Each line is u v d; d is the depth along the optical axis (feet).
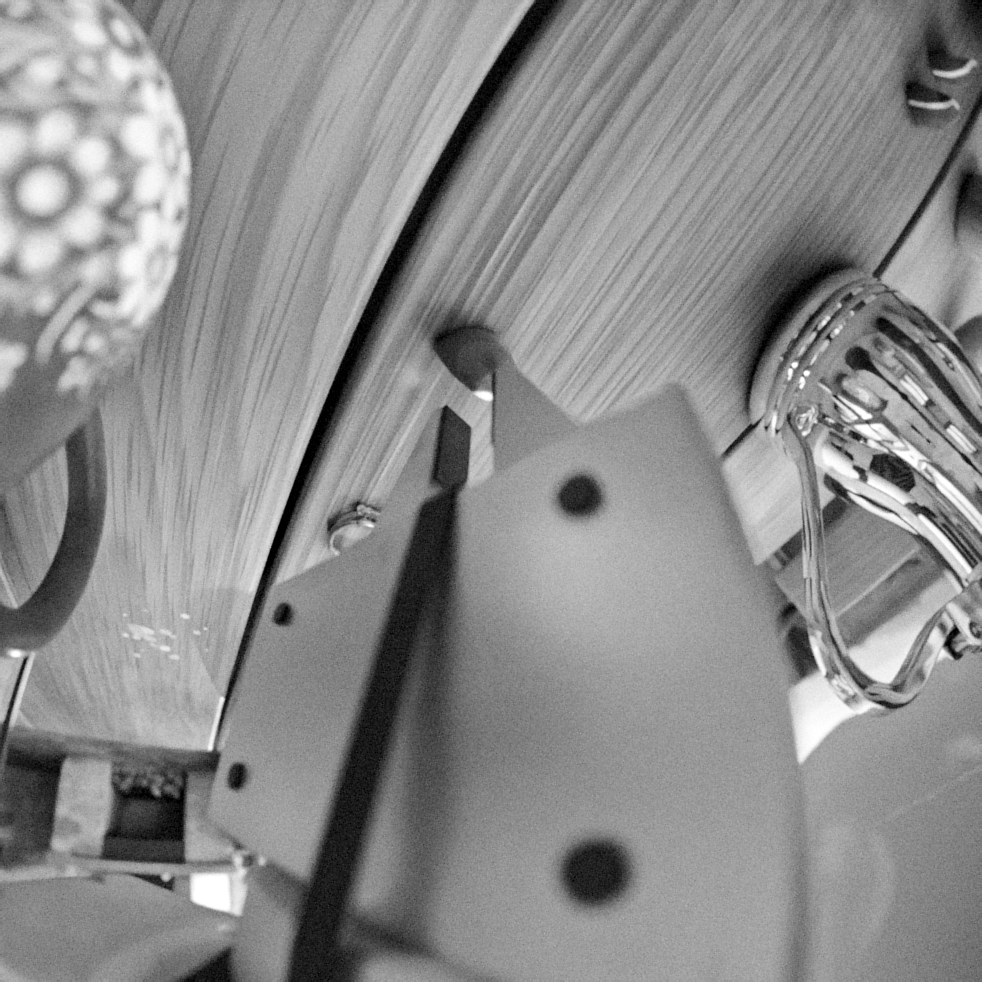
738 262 0.404
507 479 0.197
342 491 0.582
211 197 0.289
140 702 0.999
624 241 0.381
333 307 0.394
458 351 0.413
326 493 0.579
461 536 0.202
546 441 0.273
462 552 0.196
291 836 0.179
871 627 5.589
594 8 0.196
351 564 0.275
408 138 0.286
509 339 0.456
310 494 0.576
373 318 0.425
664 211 0.355
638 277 0.414
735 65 0.221
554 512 0.164
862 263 0.397
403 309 0.410
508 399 0.337
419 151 0.296
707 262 0.403
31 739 7.775
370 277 0.380
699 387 0.552
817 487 0.377
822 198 0.328
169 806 11.571
